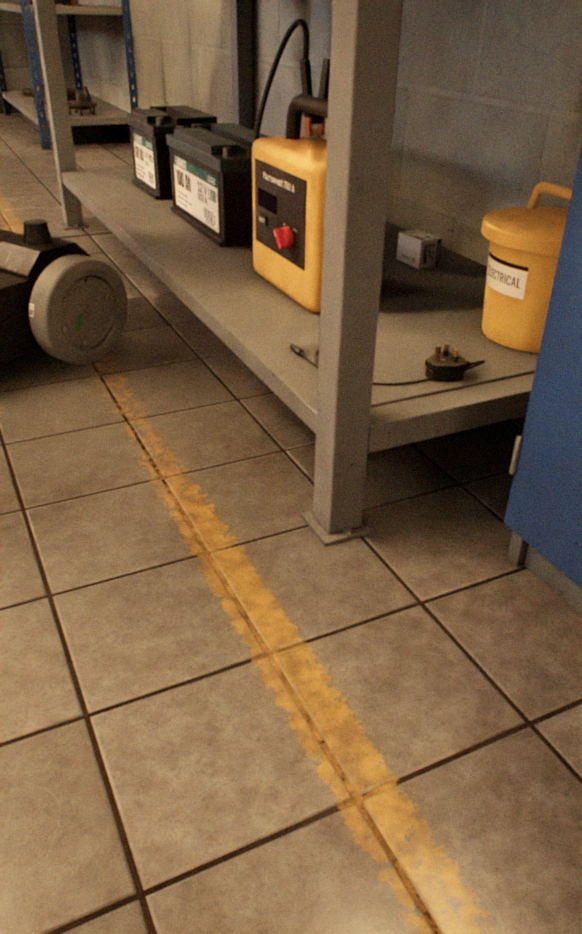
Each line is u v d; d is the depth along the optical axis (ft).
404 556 3.193
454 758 2.353
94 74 13.337
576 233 2.382
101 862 2.041
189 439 3.987
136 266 6.482
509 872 2.044
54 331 4.422
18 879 1.996
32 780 2.247
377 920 1.929
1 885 1.982
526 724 2.470
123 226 5.579
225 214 5.058
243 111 7.649
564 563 2.772
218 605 2.909
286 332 3.895
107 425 4.097
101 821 2.141
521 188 4.594
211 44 8.372
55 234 7.272
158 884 1.998
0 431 4.021
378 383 3.379
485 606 2.942
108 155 10.841
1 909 1.930
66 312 4.501
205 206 5.337
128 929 1.896
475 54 4.700
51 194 8.709
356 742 2.389
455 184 5.142
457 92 4.931
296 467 3.778
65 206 7.345
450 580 3.068
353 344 2.823
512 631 2.828
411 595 2.986
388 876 2.026
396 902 1.969
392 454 3.907
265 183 4.217
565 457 2.646
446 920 1.933
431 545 3.262
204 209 5.369
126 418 4.177
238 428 4.102
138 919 1.917
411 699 2.542
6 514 3.380
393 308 4.236
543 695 2.570
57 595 2.937
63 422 4.111
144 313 5.537
